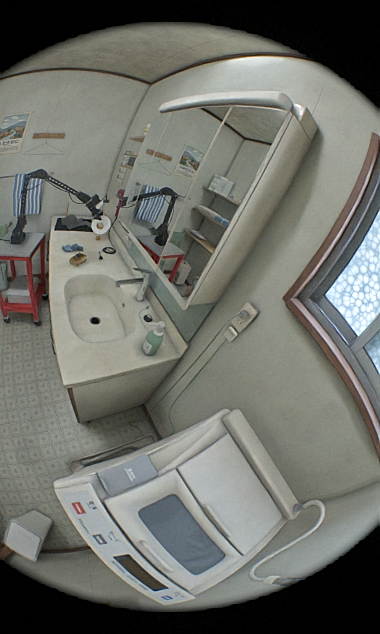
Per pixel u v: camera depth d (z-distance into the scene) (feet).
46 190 3.938
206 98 0.952
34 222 4.474
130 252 3.801
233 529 0.727
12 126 1.576
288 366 1.471
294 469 1.274
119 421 3.929
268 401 1.655
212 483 1.071
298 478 1.196
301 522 0.678
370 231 0.815
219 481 1.094
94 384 2.120
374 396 0.784
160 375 3.026
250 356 1.830
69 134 2.894
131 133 3.424
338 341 1.156
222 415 1.654
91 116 2.701
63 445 2.977
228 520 0.804
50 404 3.499
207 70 0.997
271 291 1.562
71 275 3.089
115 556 0.400
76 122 2.663
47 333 4.747
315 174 0.908
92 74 1.302
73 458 2.864
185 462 1.180
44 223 4.715
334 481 0.795
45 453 2.647
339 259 1.144
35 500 1.693
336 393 1.051
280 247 1.408
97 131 3.222
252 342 1.798
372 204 0.674
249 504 0.937
